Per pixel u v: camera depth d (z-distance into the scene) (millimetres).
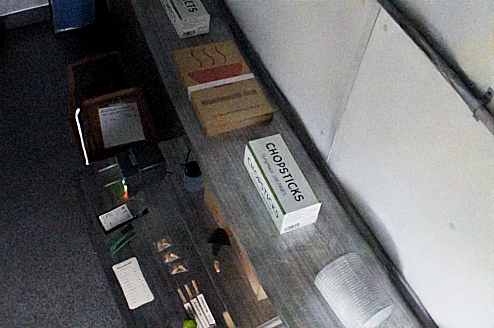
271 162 1203
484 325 1059
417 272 1180
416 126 1017
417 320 1210
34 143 2751
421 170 1049
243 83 1381
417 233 1130
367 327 1136
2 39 3038
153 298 1823
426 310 1202
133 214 1967
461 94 858
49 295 2316
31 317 2199
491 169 902
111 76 3322
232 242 1892
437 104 951
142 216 1998
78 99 2444
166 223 2031
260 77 1467
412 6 916
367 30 1032
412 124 1024
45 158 2737
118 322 2434
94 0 3295
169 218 2051
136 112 2347
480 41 826
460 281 1071
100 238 1854
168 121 2626
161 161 2038
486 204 940
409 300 1224
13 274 2265
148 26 1402
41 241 2452
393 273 1238
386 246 1245
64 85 3094
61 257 2466
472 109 848
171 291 1876
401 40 969
